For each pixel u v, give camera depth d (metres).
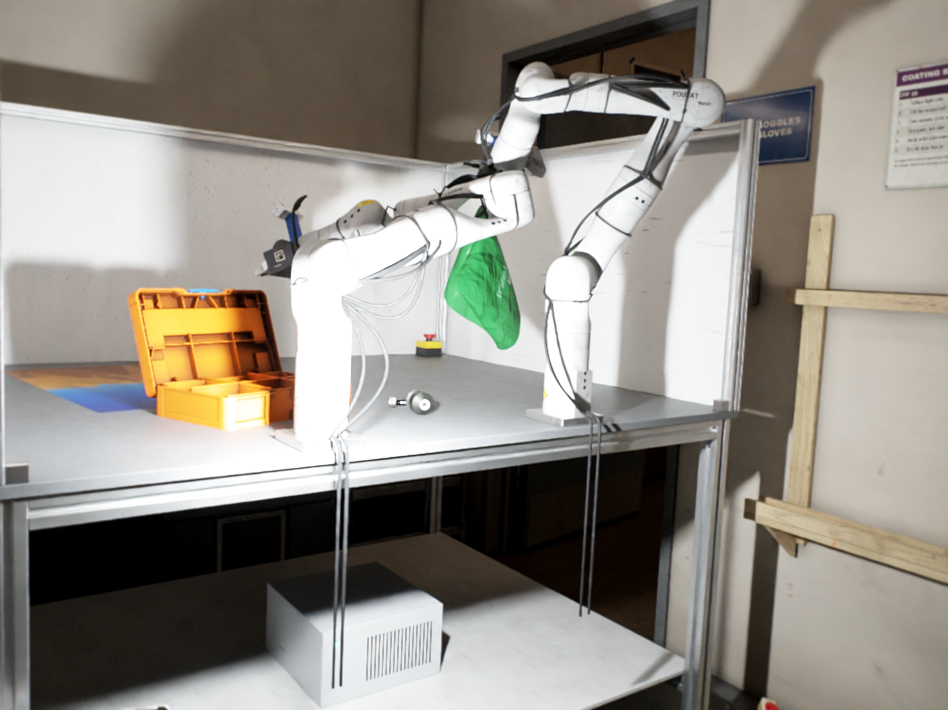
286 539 2.903
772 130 2.281
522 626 2.228
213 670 1.913
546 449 1.625
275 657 1.976
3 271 2.150
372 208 1.674
